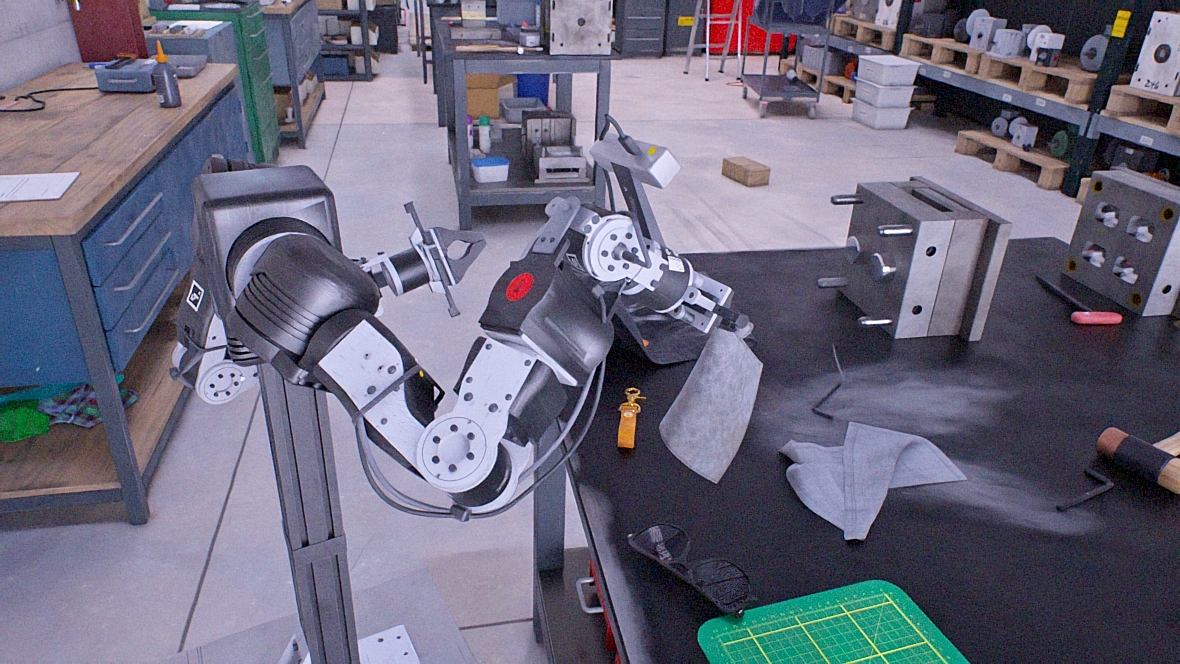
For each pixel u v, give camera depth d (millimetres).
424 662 1238
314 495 950
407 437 613
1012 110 5795
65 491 2105
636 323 1299
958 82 6065
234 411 2685
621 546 853
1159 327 1367
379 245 4041
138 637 1858
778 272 1532
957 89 7021
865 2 7390
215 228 754
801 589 807
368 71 7742
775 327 1324
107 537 2143
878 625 766
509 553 2128
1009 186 5280
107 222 2008
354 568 2065
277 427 892
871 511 900
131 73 2903
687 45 9727
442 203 4649
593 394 1122
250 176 817
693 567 799
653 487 943
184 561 2072
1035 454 1027
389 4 9462
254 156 4766
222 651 1247
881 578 824
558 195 4276
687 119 6776
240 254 742
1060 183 5213
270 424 907
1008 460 1014
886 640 750
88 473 2153
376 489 615
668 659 726
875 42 7312
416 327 3261
